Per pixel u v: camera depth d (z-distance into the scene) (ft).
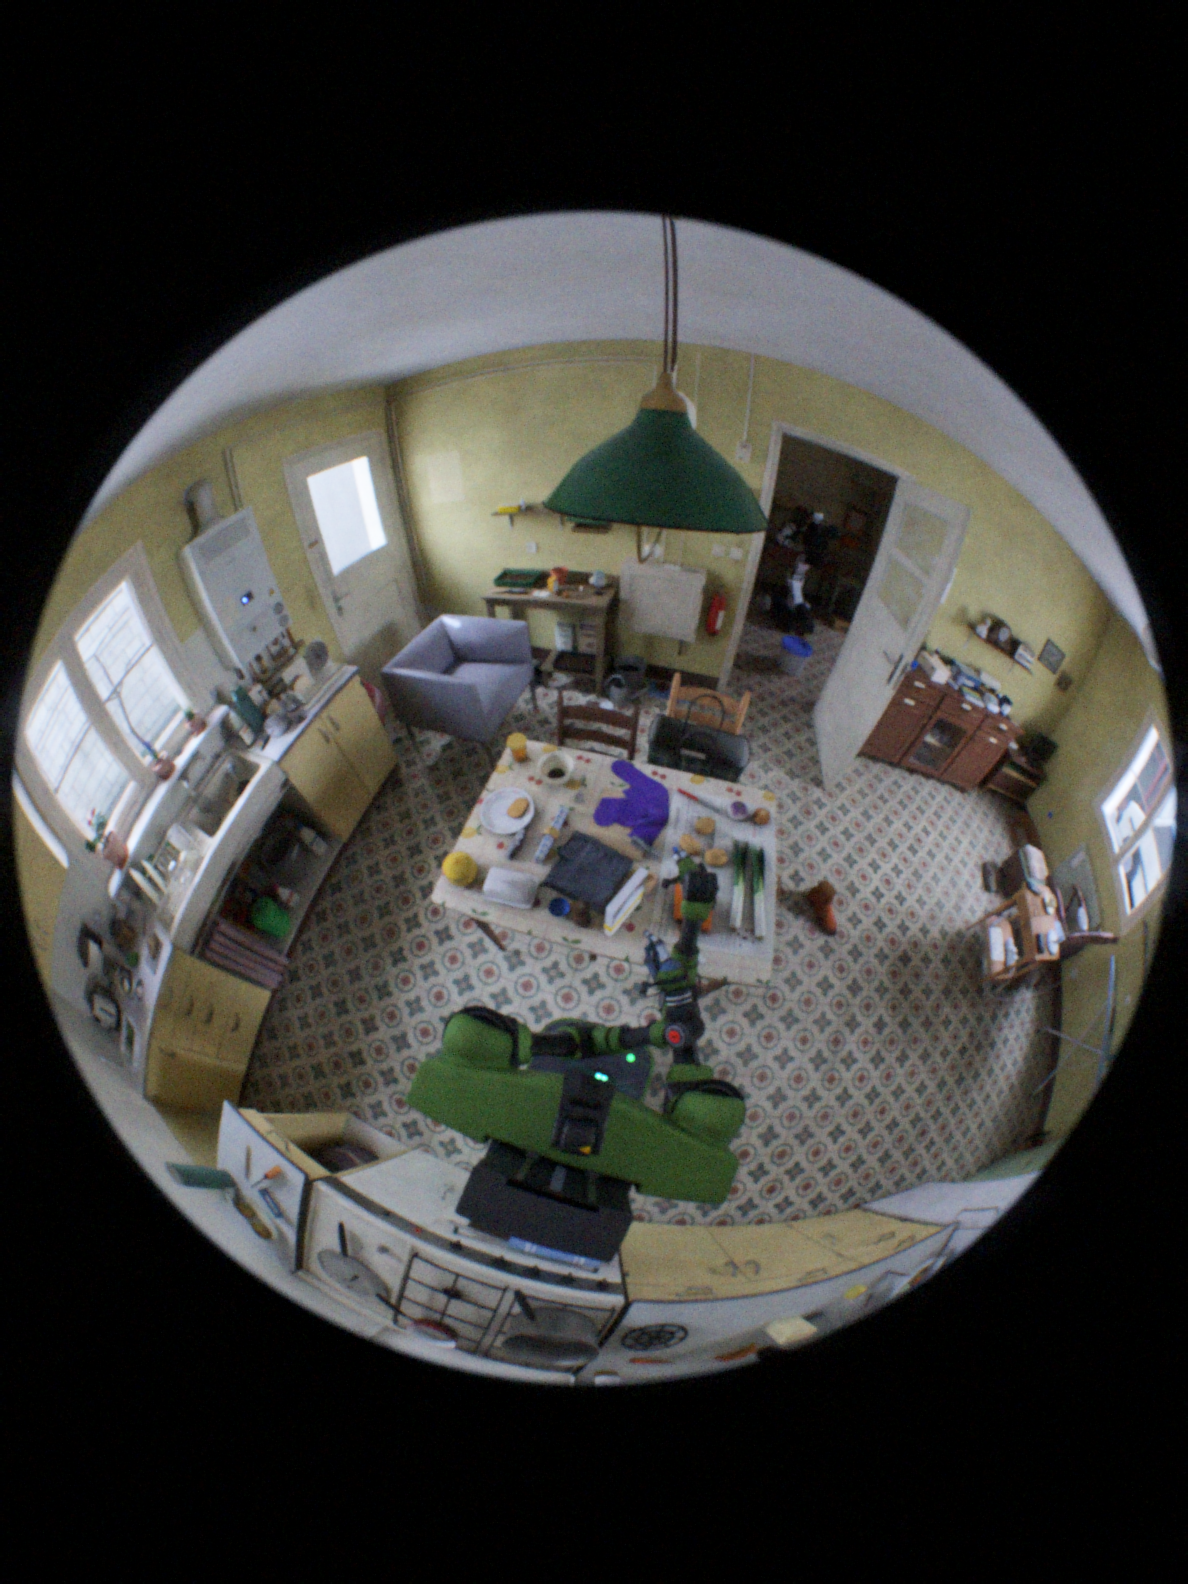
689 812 4.446
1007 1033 3.747
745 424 4.465
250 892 5.462
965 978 4.864
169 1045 2.118
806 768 8.155
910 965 5.283
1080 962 2.964
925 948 5.431
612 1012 5.256
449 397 4.796
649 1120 1.511
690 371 3.823
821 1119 3.919
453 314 1.675
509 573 8.335
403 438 5.639
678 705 9.331
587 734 5.446
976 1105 3.026
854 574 12.241
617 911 3.106
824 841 6.992
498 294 1.352
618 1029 2.908
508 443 5.755
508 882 3.679
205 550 2.670
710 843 4.197
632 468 1.148
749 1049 4.806
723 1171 1.290
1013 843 6.676
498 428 5.465
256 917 4.792
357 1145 3.483
